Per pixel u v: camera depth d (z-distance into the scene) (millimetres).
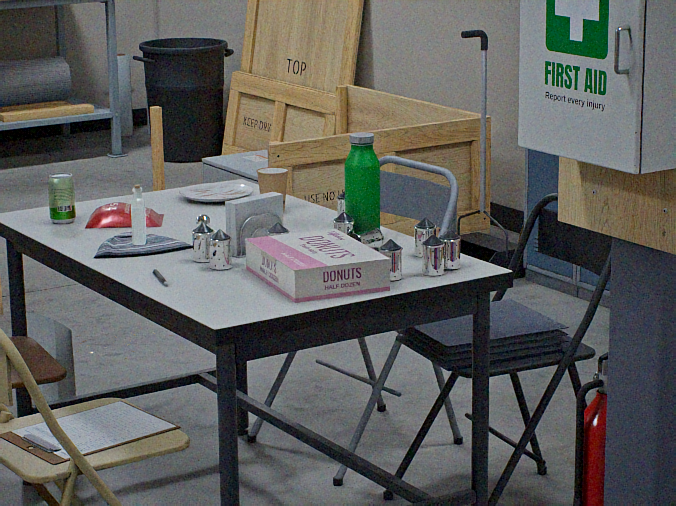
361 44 7940
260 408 4427
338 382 5278
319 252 3629
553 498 4360
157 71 8579
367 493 4408
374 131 6363
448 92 7413
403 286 3621
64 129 9392
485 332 3771
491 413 4987
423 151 6531
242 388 4795
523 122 2916
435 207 4645
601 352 5539
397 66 7716
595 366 5399
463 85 7313
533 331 4037
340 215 3916
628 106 2685
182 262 3841
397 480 3934
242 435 4833
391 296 3563
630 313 2978
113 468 4600
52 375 3958
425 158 6543
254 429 4776
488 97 7176
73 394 4769
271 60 8485
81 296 6269
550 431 4835
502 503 4333
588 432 3153
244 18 8839
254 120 8494
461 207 6692
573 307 6050
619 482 3072
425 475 4524
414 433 4833
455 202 4534
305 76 8220
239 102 8616
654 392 2956
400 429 4866
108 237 4080
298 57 8274
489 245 6455
